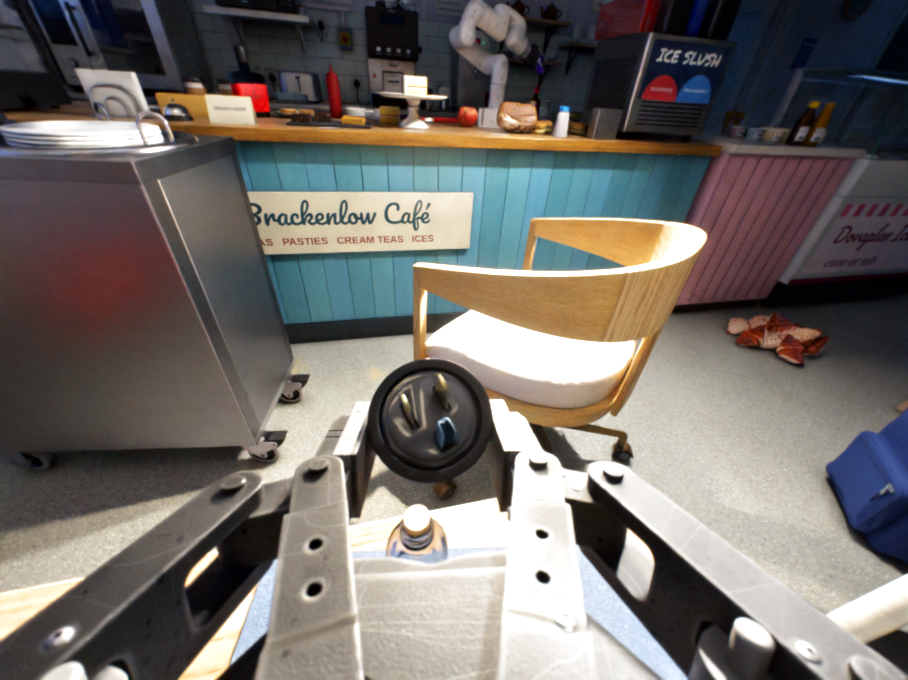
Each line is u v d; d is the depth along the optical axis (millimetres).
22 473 1089
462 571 65
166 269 714
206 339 818
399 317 1745
